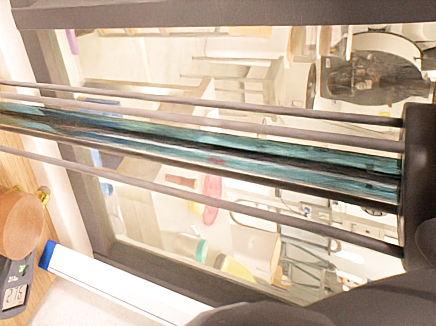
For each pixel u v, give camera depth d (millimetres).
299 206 4715
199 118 258
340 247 4495
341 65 5363
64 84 569
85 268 609
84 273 606
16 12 511
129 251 696
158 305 534
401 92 5001
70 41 1325
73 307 672
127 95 344
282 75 3642
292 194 8142
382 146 203
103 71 2799
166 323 518
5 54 517
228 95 5241
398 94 5027
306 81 5111
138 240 1669
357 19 307
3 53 516
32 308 647
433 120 200
